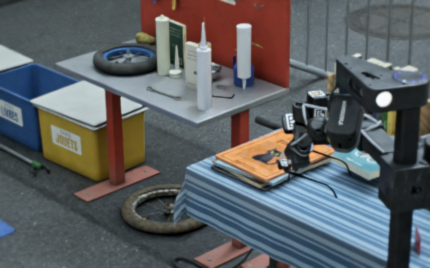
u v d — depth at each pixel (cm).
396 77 213.3
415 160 219.1
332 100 226.6
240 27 404.4
